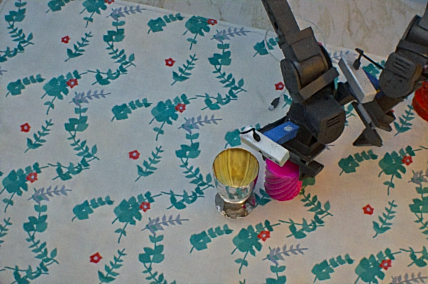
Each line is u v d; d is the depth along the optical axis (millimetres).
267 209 1776
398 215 1762
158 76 1951
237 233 1749
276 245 1734
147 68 1963
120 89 1931
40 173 1829
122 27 2026
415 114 1887
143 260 1723
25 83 1949
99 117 1896
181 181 1813
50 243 1744
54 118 1899
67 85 1944
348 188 1797
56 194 1802
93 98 1924
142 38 2006
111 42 2004
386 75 1580
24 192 1806
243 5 2054
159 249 1734
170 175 1821
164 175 1821
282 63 1602
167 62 1971
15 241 1747
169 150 1852
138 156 1846
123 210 1781
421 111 1874
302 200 1785
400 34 2004
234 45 1992
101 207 1785
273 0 1584
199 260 1721
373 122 1635
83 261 1723
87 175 1823
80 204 1789
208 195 1795
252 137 1600
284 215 1768
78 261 1723
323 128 1585
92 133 1875
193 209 1779
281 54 1977
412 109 1894
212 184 1808
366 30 2011
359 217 1762
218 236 1747
